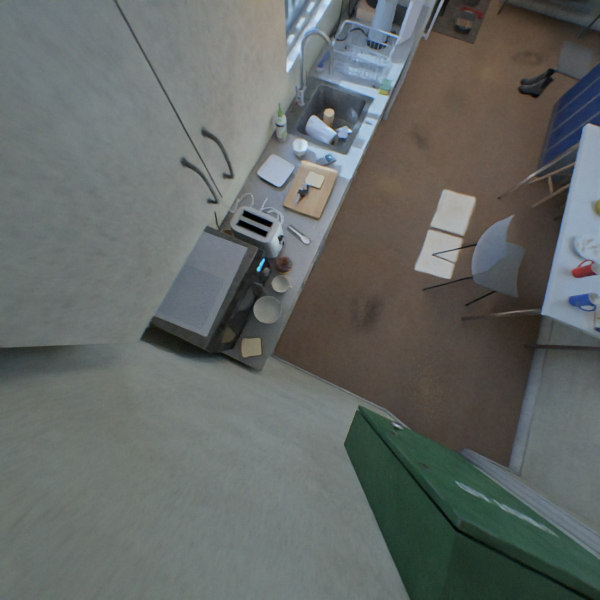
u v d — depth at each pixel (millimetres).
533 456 1644
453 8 2816
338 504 411
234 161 599
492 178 2307
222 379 778
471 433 1810
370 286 2064
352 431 677
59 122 252
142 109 329
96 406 372
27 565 172
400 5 1517
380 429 533
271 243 988
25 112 226
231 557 243
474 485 431
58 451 269
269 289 1122
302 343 1956
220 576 222
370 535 371
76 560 187
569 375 1646
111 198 340
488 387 1883
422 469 382
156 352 741
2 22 193
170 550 224
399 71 1421
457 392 1874
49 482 233
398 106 2498
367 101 1368
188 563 220
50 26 218
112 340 461
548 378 1765
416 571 296
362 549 335
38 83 226
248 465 402
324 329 1982
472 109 2492
